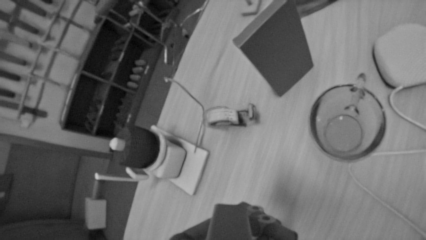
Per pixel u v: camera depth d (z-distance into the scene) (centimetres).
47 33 121.0
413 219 15.7
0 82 115.7
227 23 43.2
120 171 204.8
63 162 290.9
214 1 48.9
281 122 29.8
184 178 38.0
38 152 250.6
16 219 233.0
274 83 26.6
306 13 30.3
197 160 37.0
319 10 29.1
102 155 213.3
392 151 18.4
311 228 22.8
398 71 17.4
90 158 278.2
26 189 238.9
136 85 200.8
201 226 10.1
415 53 16.2
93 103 191.2
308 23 30.1
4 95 106.5
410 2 20.1
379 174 18.9
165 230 39.7
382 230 17.0
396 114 18.9
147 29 216.6
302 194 25.0
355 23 24.4
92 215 193.0
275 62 23.0
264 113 32.1
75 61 165.1
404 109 18.3
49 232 156.4
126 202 184.2
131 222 48.3
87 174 275.0
